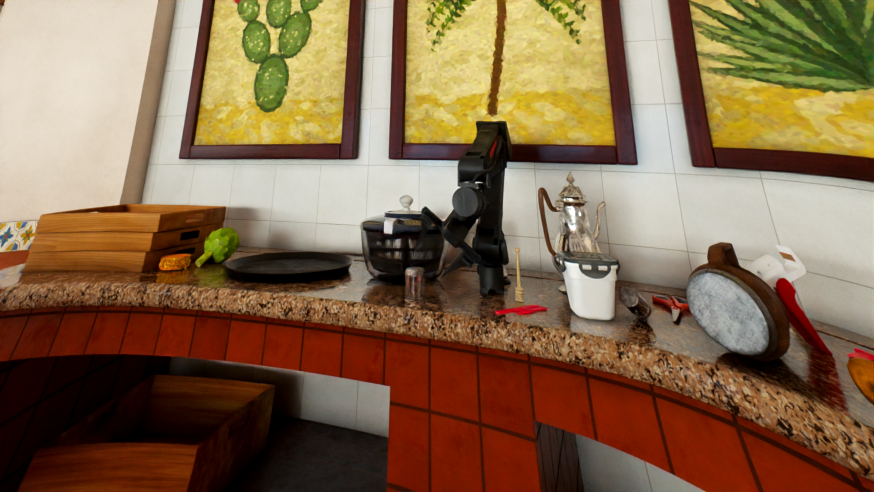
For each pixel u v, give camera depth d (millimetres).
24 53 2605
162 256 1610
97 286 1443
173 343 1364
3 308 1524
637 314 1126
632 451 986
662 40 1657
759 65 1528
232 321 1322
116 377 1799
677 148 1560
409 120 1865
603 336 1008
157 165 2250
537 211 1649
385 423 1650
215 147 2119
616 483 1437
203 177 2147
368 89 1985
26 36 2637
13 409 1583
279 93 2102
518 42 1799
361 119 1960
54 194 2273
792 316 1174
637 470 1428
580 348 999
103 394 1769
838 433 889
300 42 2136
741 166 1462
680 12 1624
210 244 1633
